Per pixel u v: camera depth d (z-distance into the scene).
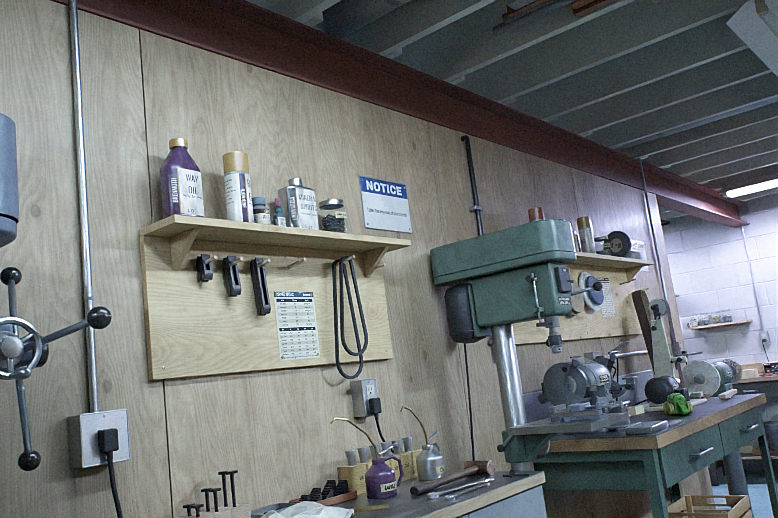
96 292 1.598
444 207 2.726
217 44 2.096
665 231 6.828
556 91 3.464
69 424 1.486
